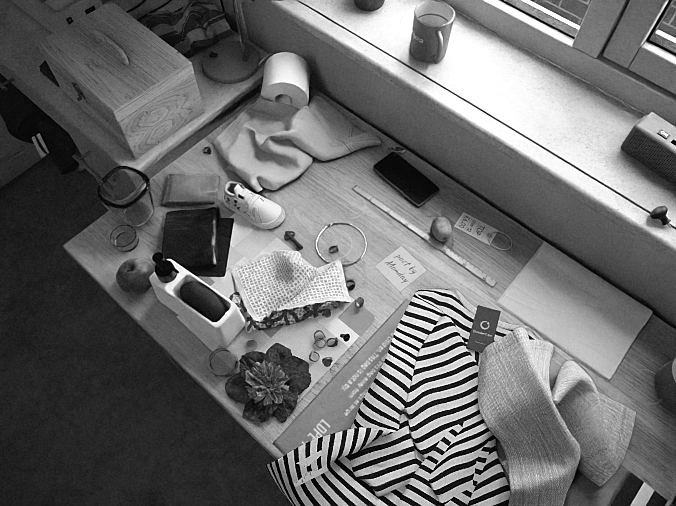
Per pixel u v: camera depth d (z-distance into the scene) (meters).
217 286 1.136
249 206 1.183
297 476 0.944
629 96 1.116
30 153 2.193
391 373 0.999
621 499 0.942
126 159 1.311
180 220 1.196
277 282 1.120
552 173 1.048
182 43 1.468
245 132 1.313
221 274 1.146
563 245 1.226
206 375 1.047
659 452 0.980
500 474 0.958
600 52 1.104
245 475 1.665
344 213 1.226
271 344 1.075
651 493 0.946
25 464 1.676
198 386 1.797
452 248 1.184
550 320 1.103
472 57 1.197
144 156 1.316
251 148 1.304
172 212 1.212
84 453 1.693
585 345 1.077
